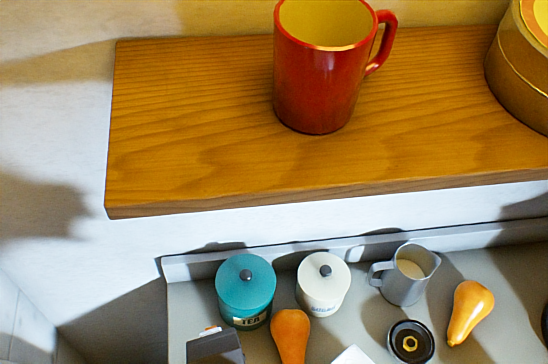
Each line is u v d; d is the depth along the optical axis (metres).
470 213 0.894
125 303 0.986
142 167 0.392
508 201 0.878
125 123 0.419
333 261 0.846
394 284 0.849
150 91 0.443
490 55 0.473
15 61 0.491
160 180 0.386
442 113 0.447
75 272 0.854
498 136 0.434
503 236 0.943
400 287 0.842
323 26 0.414
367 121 0.436
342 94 0.385
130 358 1.257
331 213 0.821
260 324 0.844
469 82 0.475
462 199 0.848
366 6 0.377
